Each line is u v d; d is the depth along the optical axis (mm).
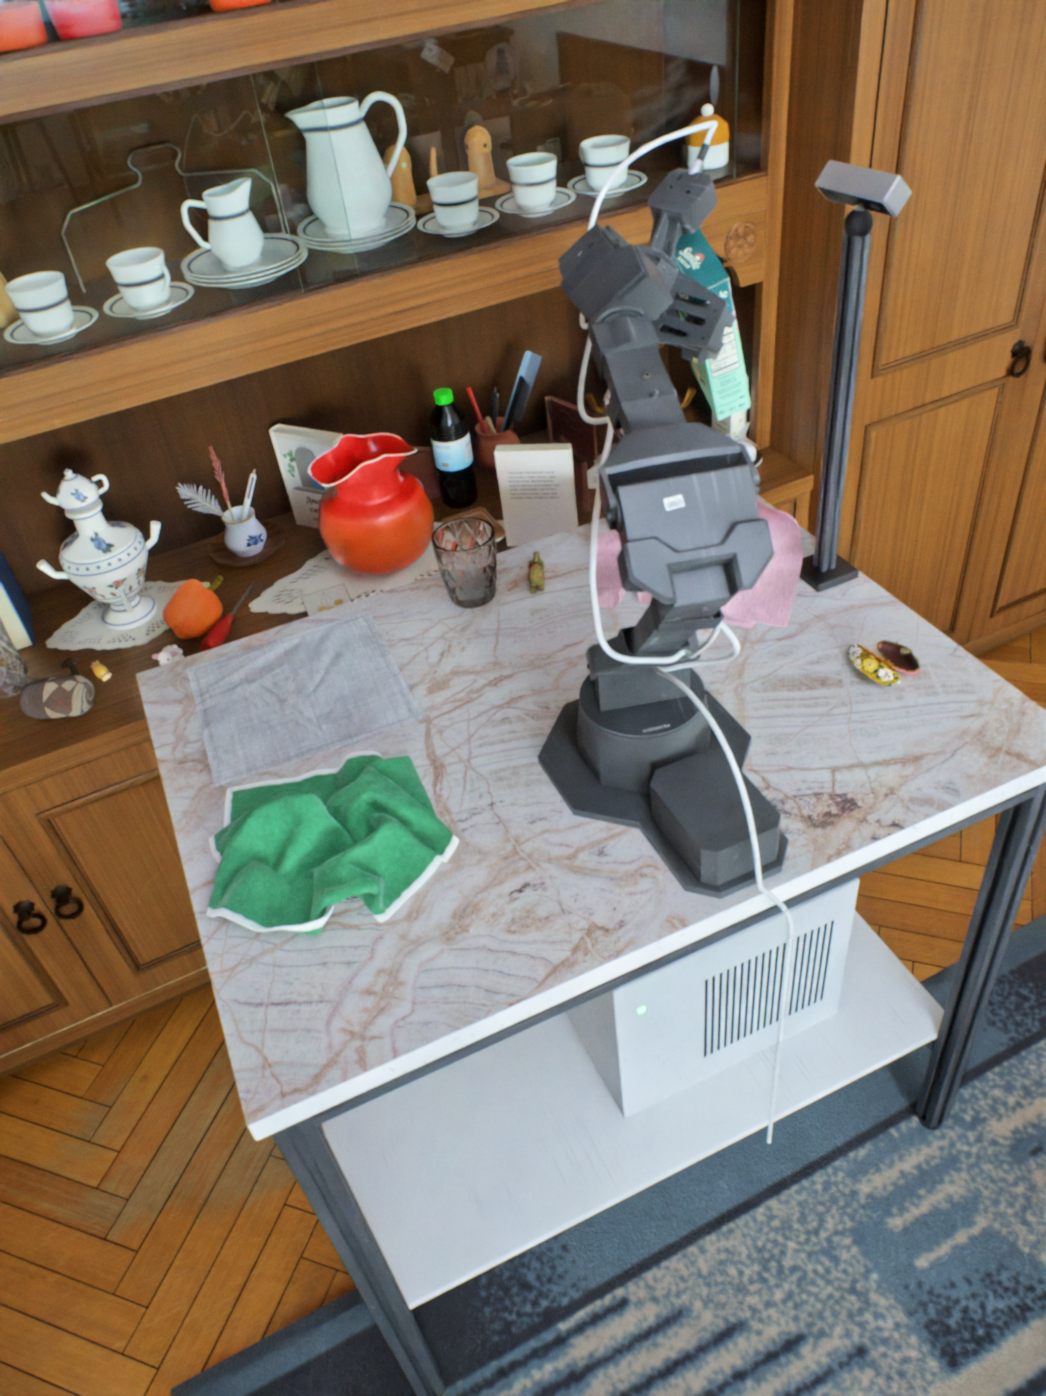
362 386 1756
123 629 1603
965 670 1112
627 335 781
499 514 1747
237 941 942
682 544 674
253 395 1683
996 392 1800
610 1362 1341
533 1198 1289
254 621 1585
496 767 1077
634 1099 1334
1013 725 1043
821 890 980
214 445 1701
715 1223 1455
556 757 1065
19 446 1570
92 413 1302
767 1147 1528
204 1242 1517
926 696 1088
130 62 1114
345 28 1184
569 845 986
